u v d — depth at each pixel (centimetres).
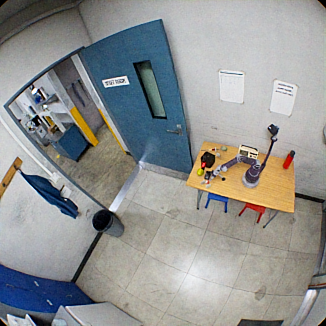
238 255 148.3
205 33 83.2
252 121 125.0
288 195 108.9
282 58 67.4
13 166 87.7
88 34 113.7
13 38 46.6
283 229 145.9
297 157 121.6
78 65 158.4
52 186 123.8
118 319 102.6
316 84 61.7
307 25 31.3
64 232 147.6
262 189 121.6
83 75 171.3
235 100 118.1
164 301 133.8
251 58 82.2
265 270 124.2
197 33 85.7
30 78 83.0
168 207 213.4
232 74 100.9
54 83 215.0
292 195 107.2
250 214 174.7
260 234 154.5
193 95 135.6
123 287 153.1
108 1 76.7
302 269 100.4
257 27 60.2
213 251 160.9
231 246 158.0
